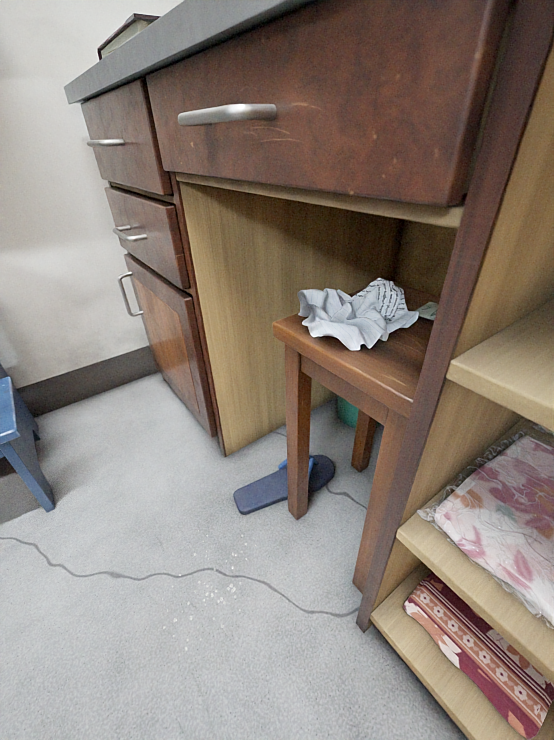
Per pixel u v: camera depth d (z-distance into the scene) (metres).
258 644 0.541
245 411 0.824
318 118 0.239
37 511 0.751
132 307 1.031
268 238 0.642
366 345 0.393
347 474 0.802
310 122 0.246
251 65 0.273
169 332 0.783
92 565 0.651
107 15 0.722
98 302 0.968
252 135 0.303
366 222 0.775
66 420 0.994
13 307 0.856
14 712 0.486
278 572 0.629
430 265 0.839
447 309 0.231
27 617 0.583
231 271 0.628
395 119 0.196
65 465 0.855
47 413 1.023
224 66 0.300
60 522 0.727
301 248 0.699
